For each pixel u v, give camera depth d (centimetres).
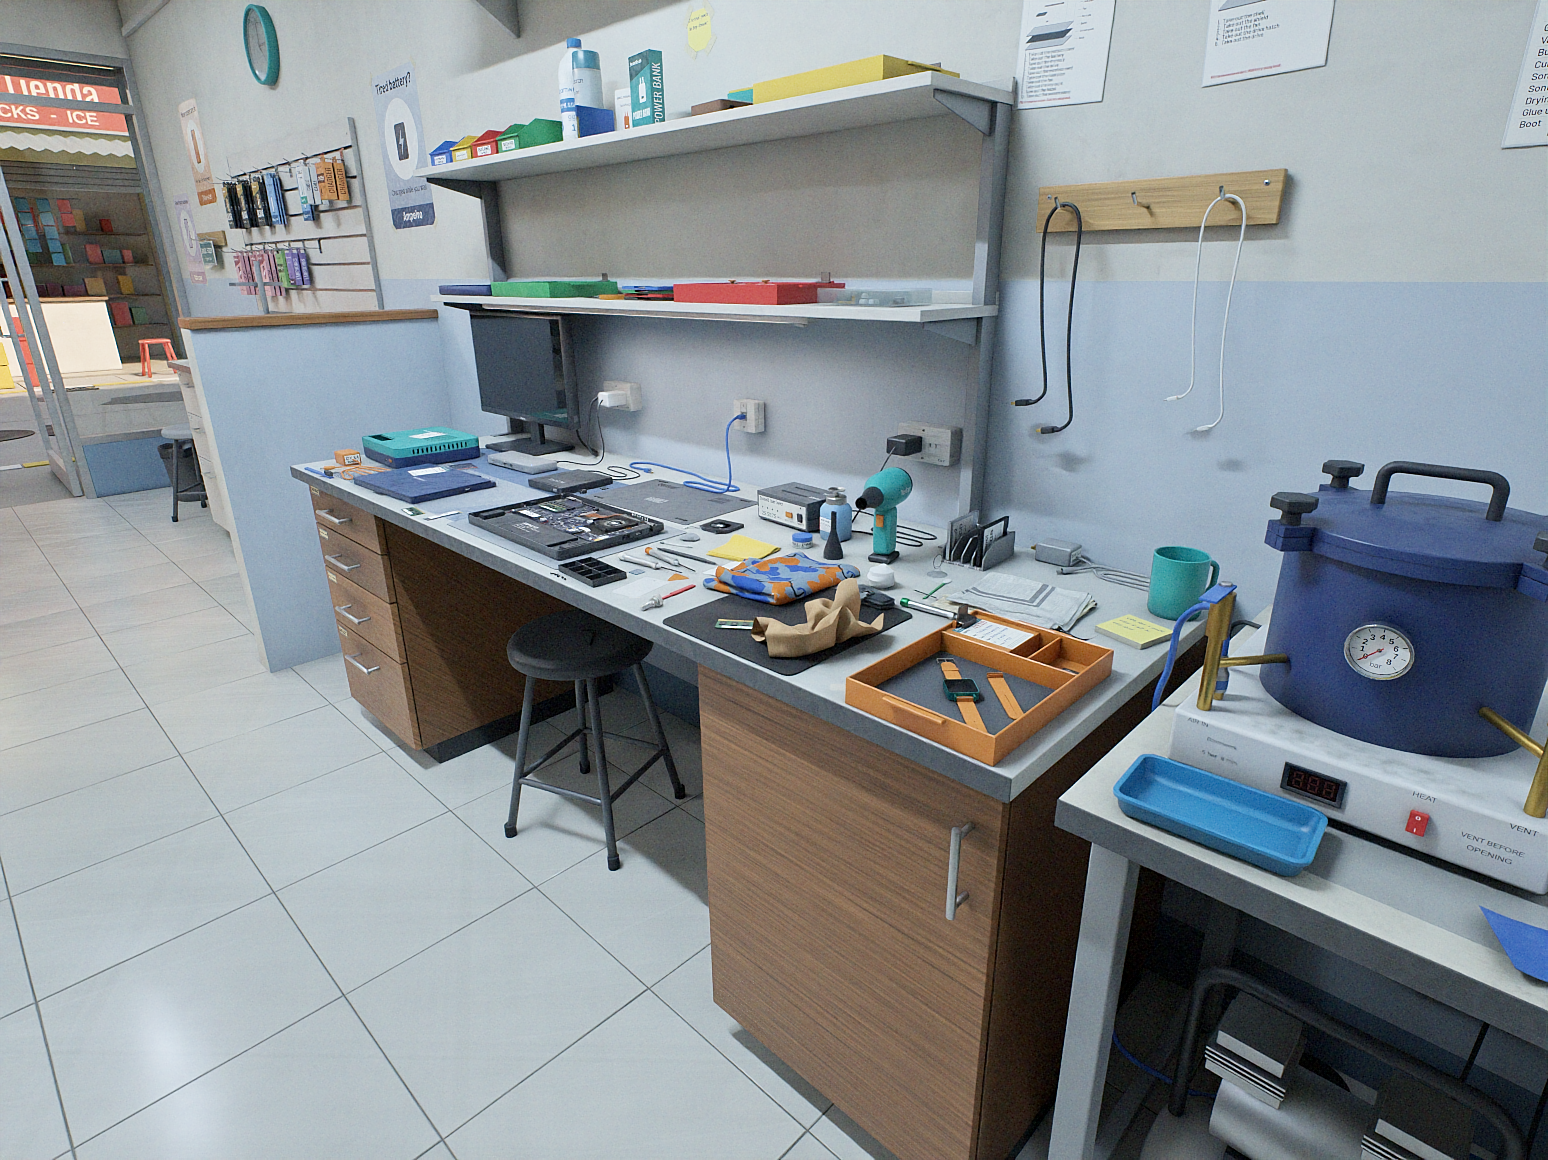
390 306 321.5
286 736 245.6
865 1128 124.2
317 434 278.0
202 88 406.3
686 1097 137.4
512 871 189.5
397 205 296.9
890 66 128.1
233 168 398.6
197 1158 128.7
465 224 268.1
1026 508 155.1
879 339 168.5
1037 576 142.0
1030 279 143.7
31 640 311.9
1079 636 118.9
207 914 177.7
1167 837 77.0
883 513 146.4
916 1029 110.6
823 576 137.1
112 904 180.7
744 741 121.1
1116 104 127.6
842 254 169.6
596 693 184.3
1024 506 155.3
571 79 193.2
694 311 168.3
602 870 189.6
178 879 188.0
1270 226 117.8
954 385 159.2
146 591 359.0
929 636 111.3
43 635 316.1
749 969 135.6
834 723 102.4
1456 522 76.5
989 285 144.9
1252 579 131.0
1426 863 73.3
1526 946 63.5
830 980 121.1
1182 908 153.4
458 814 209.6
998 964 100.9
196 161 440.2
